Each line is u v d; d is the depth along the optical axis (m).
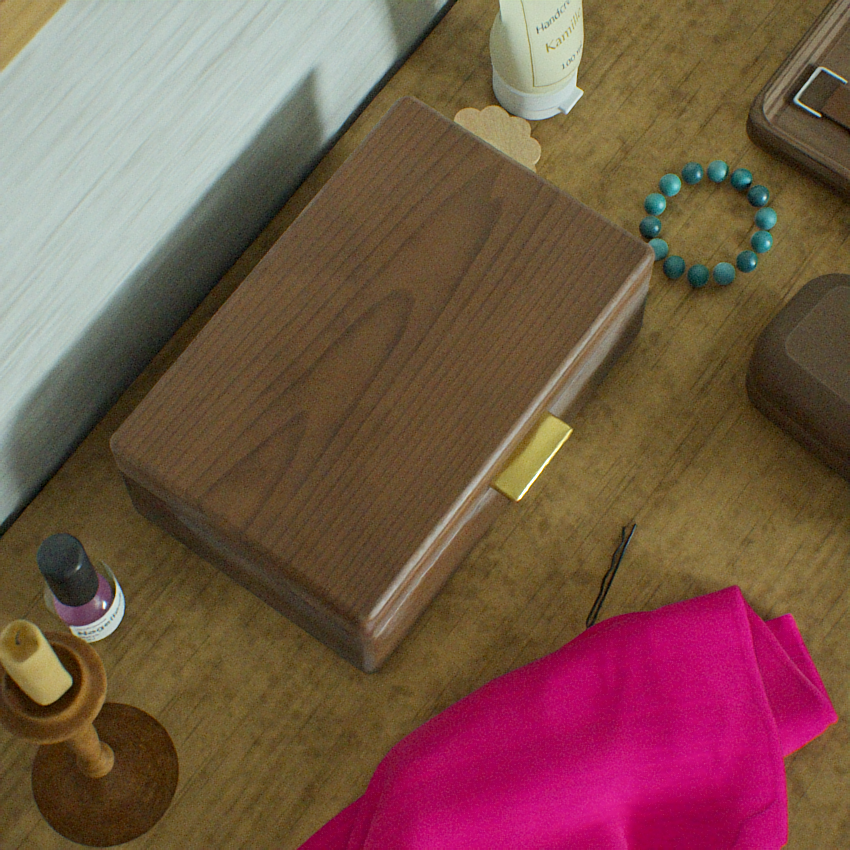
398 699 0.912
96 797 0.885
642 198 0.999
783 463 0.949
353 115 1.023
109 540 0.939
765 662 0.909
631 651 0.899
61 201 0.816
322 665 0.917
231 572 0.919
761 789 0.882
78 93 0.779
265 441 0.874
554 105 1.005
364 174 0.919
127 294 0.918
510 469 0.885
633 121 1.014
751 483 0.946
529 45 0.951
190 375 0.885
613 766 0.876
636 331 0.963
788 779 0.897
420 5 1.015
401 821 0.860
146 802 0.889
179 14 0.811
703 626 0.905
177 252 0.938
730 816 0.879
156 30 0.802
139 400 0.964
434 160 0.921
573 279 0.900
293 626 0.924
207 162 0.910
